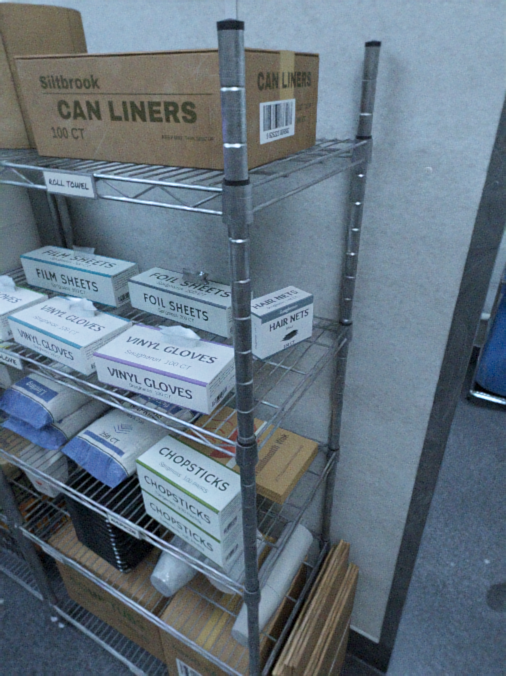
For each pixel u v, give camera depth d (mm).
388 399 1080
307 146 724
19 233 1334
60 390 1205
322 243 983
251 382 625
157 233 1216
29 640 1721
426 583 1882
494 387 2776
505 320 2596
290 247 1028
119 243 1310
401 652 1662
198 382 718
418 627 1735
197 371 745
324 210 946
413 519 1210
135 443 1130
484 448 2546
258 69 534
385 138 825
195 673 1329
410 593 1847
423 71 751
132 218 1238
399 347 1003
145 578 1410
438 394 1003
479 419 2759
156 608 1362
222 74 436
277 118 605
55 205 1330
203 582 1395
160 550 1371
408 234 881
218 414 1278
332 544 1440
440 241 857
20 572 1956
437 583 1882
